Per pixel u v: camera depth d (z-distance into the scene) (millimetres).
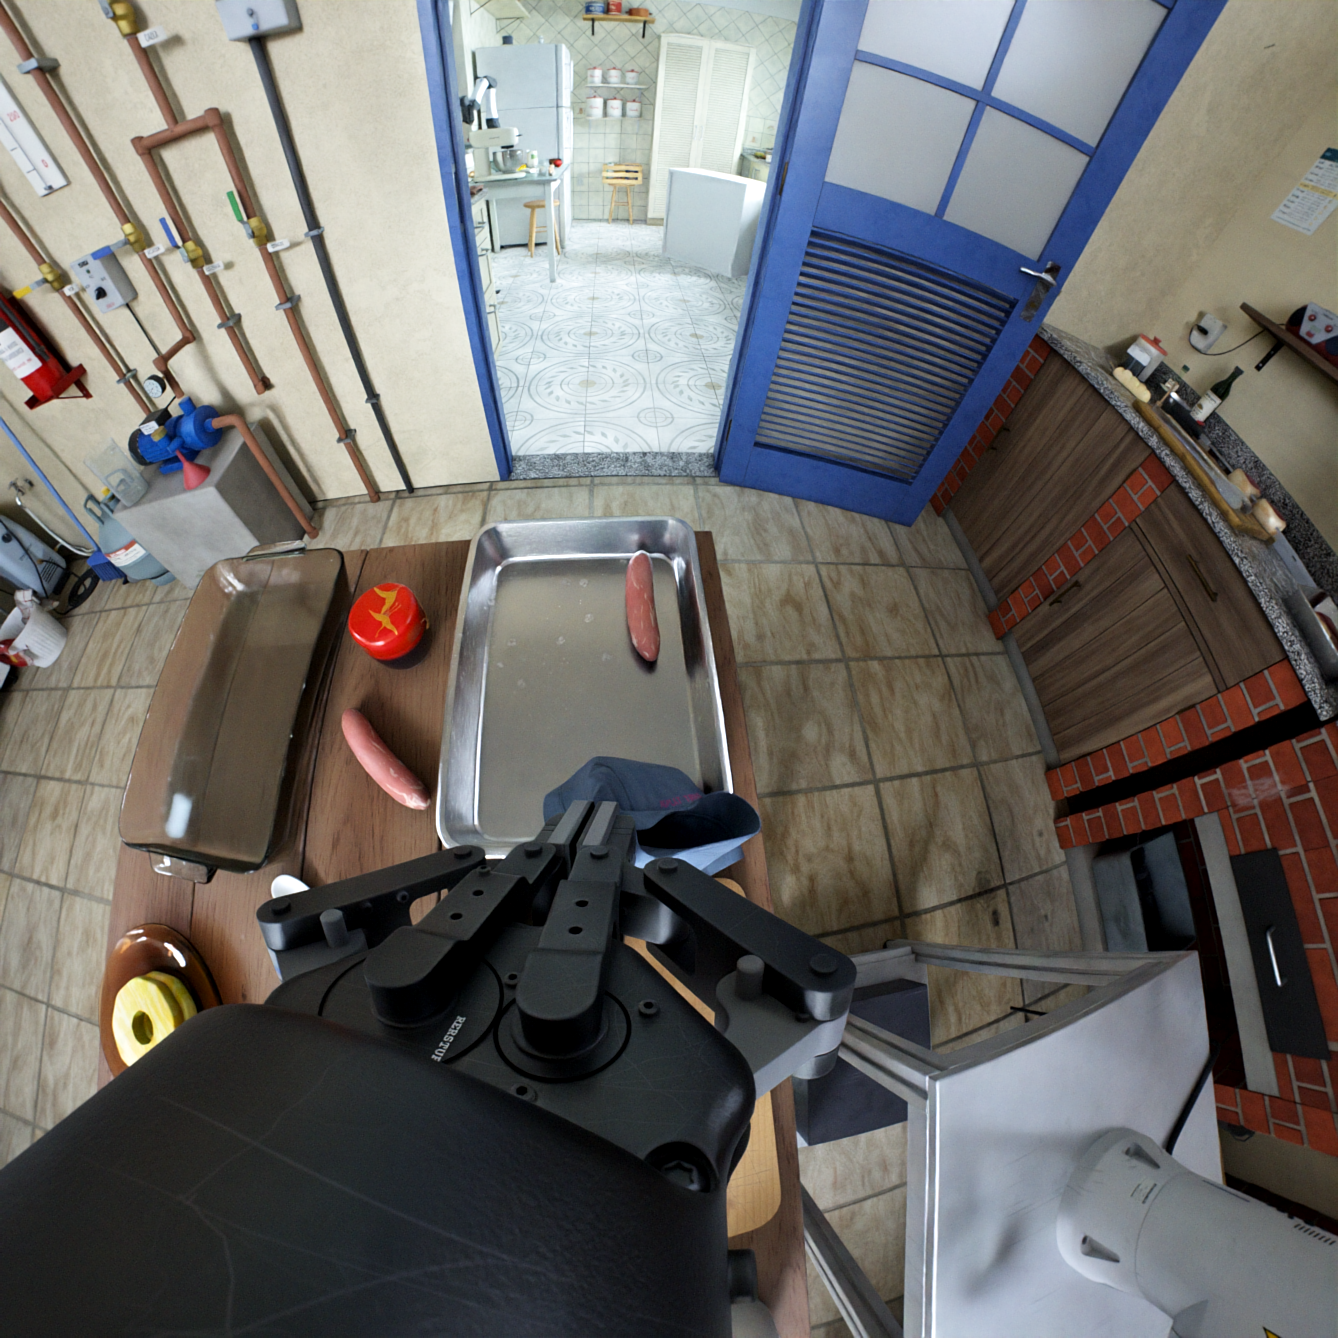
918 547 1631
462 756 361
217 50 291
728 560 1504
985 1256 168
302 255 747
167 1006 211
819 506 1672
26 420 726
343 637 431
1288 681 484
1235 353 687
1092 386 894
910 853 1098
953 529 1677
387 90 475
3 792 779
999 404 1277
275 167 534
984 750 1255
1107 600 980
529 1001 54
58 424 803
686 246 2942
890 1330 188
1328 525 546
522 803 373
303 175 575
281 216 639
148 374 835
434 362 1141
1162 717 810
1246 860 526
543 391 1907
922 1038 677
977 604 1529
